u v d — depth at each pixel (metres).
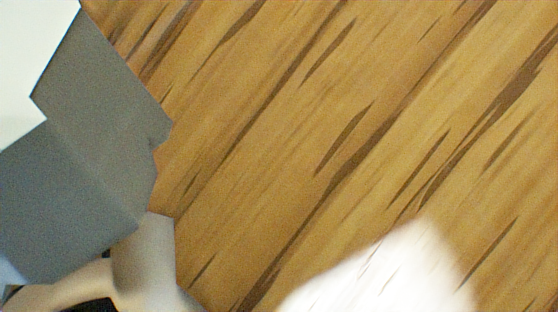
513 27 0.088
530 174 0.092
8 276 0.069
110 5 0.089
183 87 0.091
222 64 0.090
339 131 0.091
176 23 0.089
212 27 0.089
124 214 0.067
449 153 0.091
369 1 0.088
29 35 0.068
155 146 0.077
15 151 0.065
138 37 0.090
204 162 0.093
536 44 0.088
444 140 0.091
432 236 0.094
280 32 0.089
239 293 0.096
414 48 0.089
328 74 0.090
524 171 0.092
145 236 0.091
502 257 0.094
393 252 0.094
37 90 0.065
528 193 0.092
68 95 0.068
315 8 0.088
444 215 0.093
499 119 0.090
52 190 0.066
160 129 0.077
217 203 0.094
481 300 0.095
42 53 0.068
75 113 0.067
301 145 0.092
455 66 0.089
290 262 0.095
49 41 0.069
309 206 0.094
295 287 0.096
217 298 0.097
